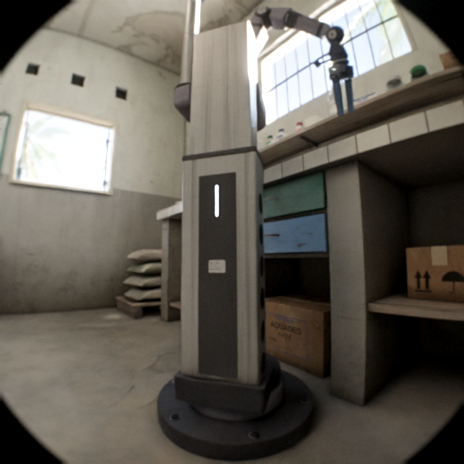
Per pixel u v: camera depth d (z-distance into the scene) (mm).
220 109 694
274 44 1878
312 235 877
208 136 697
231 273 624
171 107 2895
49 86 2066
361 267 742
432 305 639
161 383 884
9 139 1854
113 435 573
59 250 2076
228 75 698
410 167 821
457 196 949
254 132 703
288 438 544
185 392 617
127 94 2560
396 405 678
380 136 673
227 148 677
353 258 764
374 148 687
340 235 802
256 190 631
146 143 2669
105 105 2406
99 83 2372
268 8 853
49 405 665
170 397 708
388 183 945
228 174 650
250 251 617
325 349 922
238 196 639
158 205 2706
